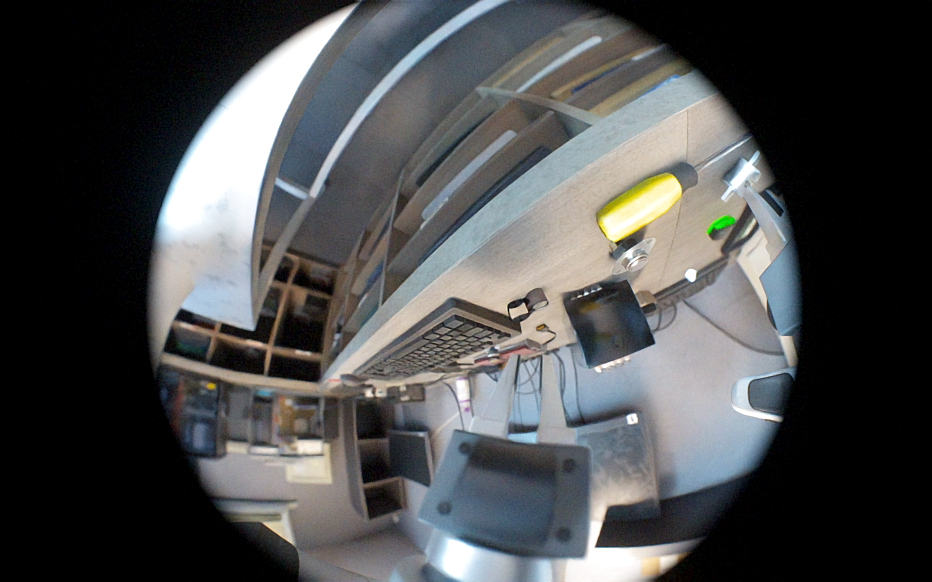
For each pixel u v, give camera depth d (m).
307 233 0.968
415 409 1.132
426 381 0.813
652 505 0.232
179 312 0.383
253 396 0.572
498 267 0.182
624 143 0.080
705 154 0.070
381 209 0.907
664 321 0.425
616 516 0.276
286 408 0.750
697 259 0.228
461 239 0.170
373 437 1.173
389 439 1.102
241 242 0.161
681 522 0.149
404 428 1.172
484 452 0.067
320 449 0.708
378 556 0.626
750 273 0.189
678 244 0.183
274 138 0.090
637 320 0.203
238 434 0.541
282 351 0.768
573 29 0.223
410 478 0.862
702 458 0.234
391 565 0.561
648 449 0.303
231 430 0.517
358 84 0.414
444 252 0.185
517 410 0.684
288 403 0.767
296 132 0.477
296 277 1.094
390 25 0.240
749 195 0.057
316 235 1.005
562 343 0.578
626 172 0.099
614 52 0.151
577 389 0.542
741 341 0.245
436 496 0.063
